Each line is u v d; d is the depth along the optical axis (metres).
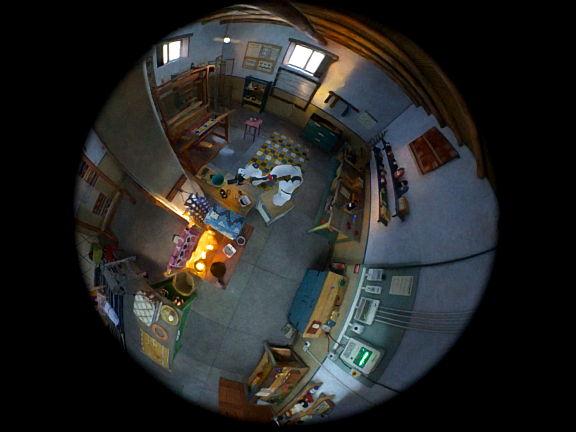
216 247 1.399
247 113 2.968
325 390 0.437
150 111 0.221
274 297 1.885
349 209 1.874
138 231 1.294
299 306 1.692
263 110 3.155
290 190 1.411
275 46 1.228
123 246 1.029
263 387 0.605
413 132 1.268
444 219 0.631
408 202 1.210
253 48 1.289
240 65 1.802
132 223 1.255
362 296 1.222
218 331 1.348
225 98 2.938
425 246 0.780
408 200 1.219
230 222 1.182
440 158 0.721
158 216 1.557
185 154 1.381
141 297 0.525
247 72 2.024
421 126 1.060
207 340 1.192
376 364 0.389
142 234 1.326
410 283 0.749
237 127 2.684
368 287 1.177
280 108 2.978
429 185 0.914
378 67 0.901
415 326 0.418
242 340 1.417
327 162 3.304
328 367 0.770
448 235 0.538
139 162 0.321
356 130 2.722
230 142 2.486
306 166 2.962
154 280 1.207
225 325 1.440
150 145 0.343
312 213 2.623
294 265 2.178
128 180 1.330
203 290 1.536
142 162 0.341
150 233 1.413
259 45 1.205
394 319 0.659
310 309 1.427
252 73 2.049
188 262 1.587
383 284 1.056
